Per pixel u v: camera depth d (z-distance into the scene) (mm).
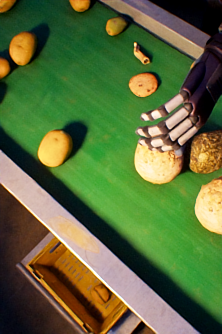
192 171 790
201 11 2176
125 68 930
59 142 759
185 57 939
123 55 950
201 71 385
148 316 615
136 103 879
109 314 1261
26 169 807
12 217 1620
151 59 940
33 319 1423
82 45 971
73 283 1320
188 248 714
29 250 1550
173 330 604
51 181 791
